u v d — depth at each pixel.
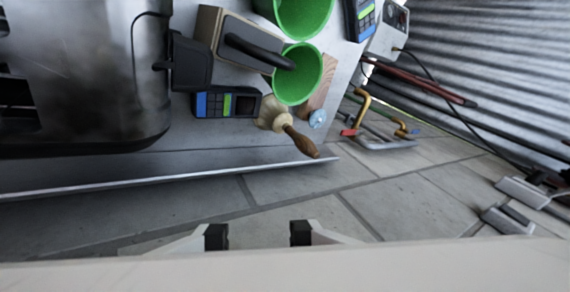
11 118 0.122
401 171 0.638
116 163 0.295
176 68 0.155
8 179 0.231
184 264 0.052
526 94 1.018
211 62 0.166
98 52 0.110
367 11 0.355
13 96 0.144
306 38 0.246
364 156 0.661
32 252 0.215
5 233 0.223
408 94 1.465
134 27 0.116
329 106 0.487
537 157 0.993
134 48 0.121
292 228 0.098
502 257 0.052
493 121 1.117
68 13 0.097
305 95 0.301
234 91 0.321
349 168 0.565
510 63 1.047
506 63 1.059
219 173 0.343
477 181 0.743
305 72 0.307
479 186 0.707
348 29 0.383
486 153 1.172
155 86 0.144
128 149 0.152
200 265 0.051
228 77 0.331
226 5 0.275
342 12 0.365
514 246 0.058
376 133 0.809
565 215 0.633
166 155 0.339
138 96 0.136
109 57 0.114
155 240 0.260
